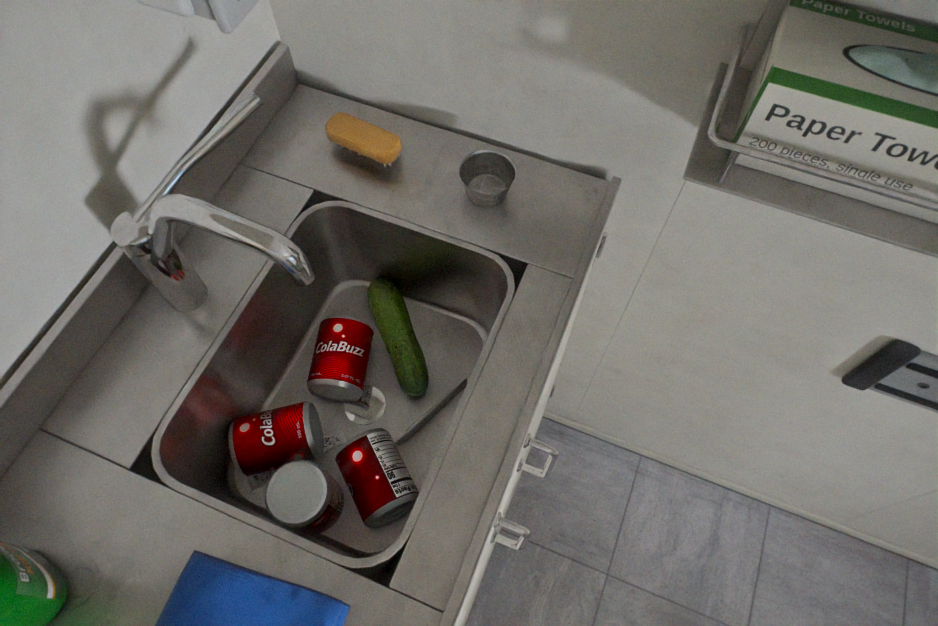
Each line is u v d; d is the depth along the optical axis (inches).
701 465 56.51
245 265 27.77
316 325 32.87
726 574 54.34
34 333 23.50
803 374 38.39
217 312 26.67
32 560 20.75
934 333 31.06
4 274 21.48
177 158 27.50
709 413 47.47
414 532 22.61
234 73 29.12
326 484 25.48
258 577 21.45
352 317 30.19
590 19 24.06
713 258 32.73
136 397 24.87
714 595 53.55
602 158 29.85
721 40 22.75
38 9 19.45
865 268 29.24
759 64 21.66
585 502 57.04
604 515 56.53
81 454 23.79
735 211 29.40
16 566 19.45
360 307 33.39
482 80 28.68
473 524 22.76
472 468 23.71
